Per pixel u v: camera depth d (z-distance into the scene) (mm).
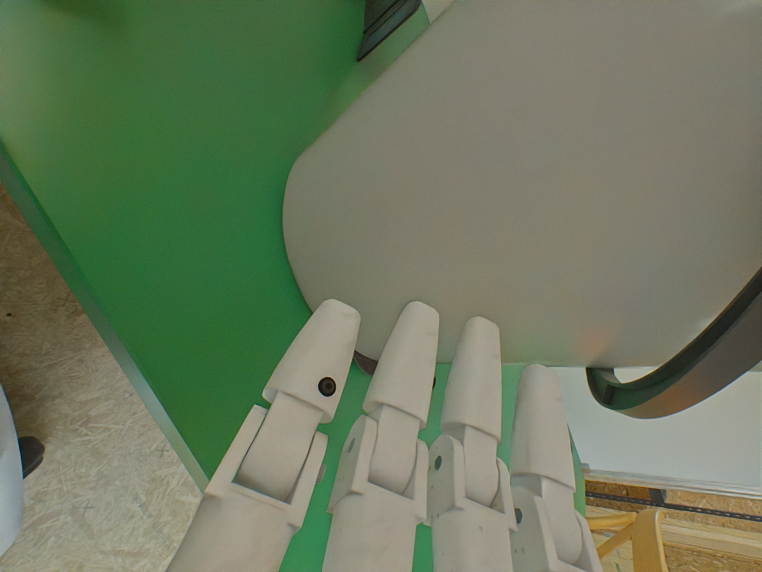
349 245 179
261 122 236
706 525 1738
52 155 139
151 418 752
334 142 191
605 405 166
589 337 139
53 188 137
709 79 82
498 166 120
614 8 93
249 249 205
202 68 207
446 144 132
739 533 1654
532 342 156
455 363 83
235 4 241
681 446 708
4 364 596
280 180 238
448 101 131
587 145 101
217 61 217
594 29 96
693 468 713
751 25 76
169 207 172
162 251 165
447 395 78
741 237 91
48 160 137
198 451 158
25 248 651
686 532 1745
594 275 117
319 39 319
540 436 74
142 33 181
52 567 588
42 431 615
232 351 182
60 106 145
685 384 103
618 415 751
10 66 134
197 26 211
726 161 85
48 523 596
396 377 67
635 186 98
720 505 1859
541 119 108
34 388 619
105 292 143
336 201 181
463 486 60
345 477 56
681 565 1811
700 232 95
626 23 91
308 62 297
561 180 108
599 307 124
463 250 139
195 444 157
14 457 353
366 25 398
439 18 156
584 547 63
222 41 224
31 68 140
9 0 139
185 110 191
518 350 168
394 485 57
